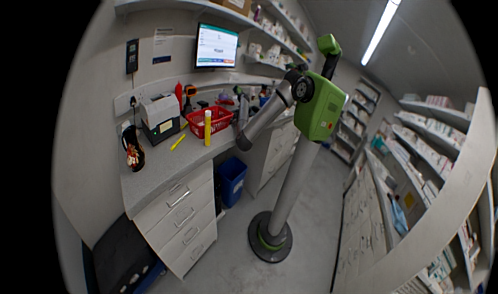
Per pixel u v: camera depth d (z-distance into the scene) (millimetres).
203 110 660
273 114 572
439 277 251
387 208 867
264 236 1270
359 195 1608
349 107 3084
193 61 683
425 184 644
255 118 582
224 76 995
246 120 685
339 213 2105
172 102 465
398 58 877
